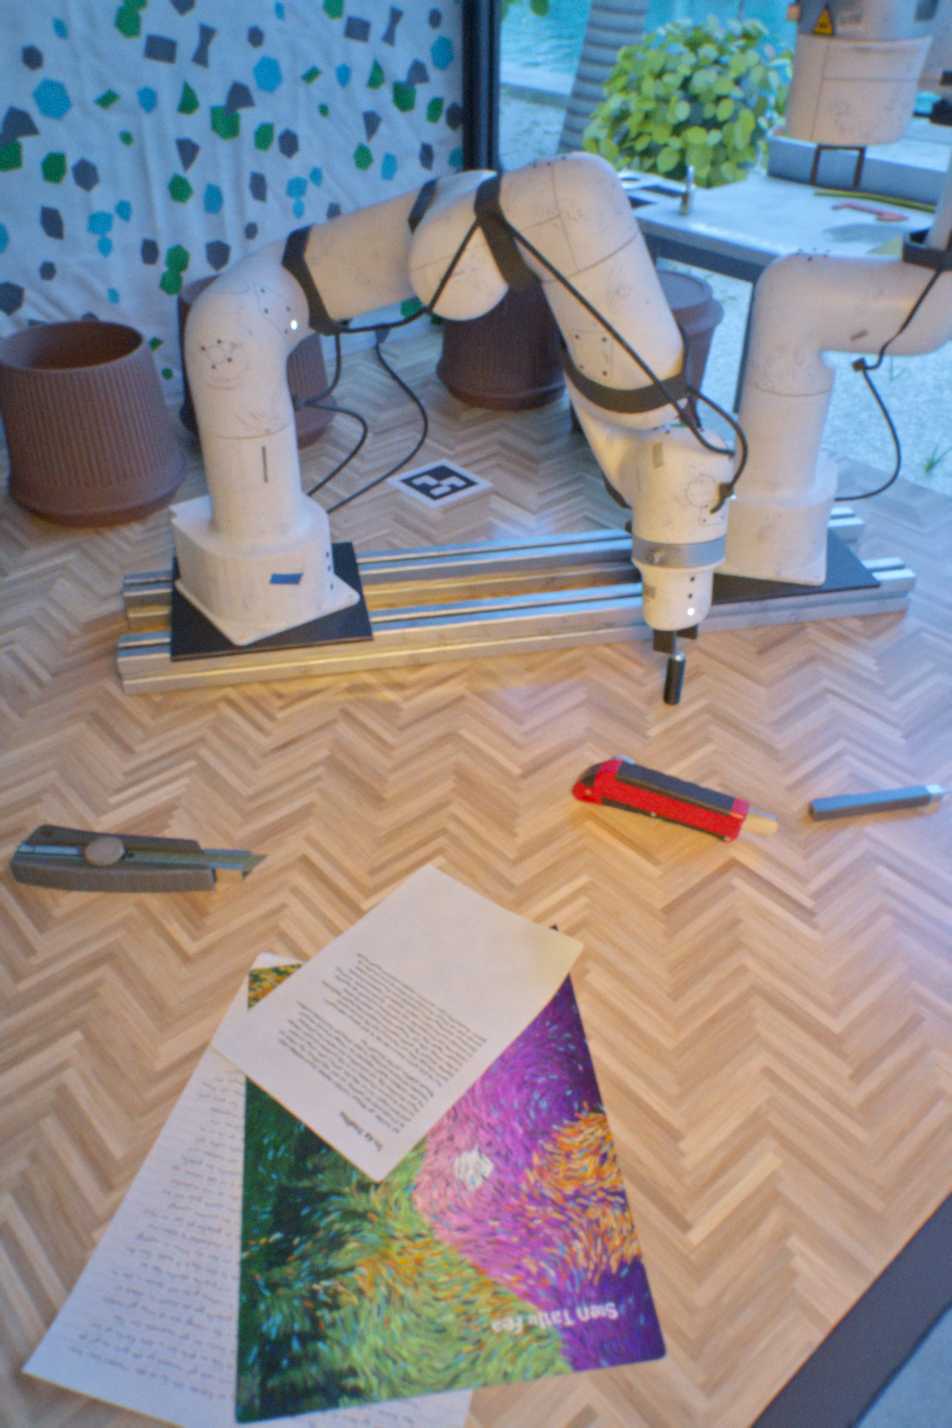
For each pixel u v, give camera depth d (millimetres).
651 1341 586
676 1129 680
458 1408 561
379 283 966
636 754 957
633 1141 674
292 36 1420
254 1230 629
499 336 1466
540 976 764
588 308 770
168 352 1503
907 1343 590
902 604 1130
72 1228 631
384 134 1566
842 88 681
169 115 1366
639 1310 597
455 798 912
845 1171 661
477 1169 658
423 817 894
